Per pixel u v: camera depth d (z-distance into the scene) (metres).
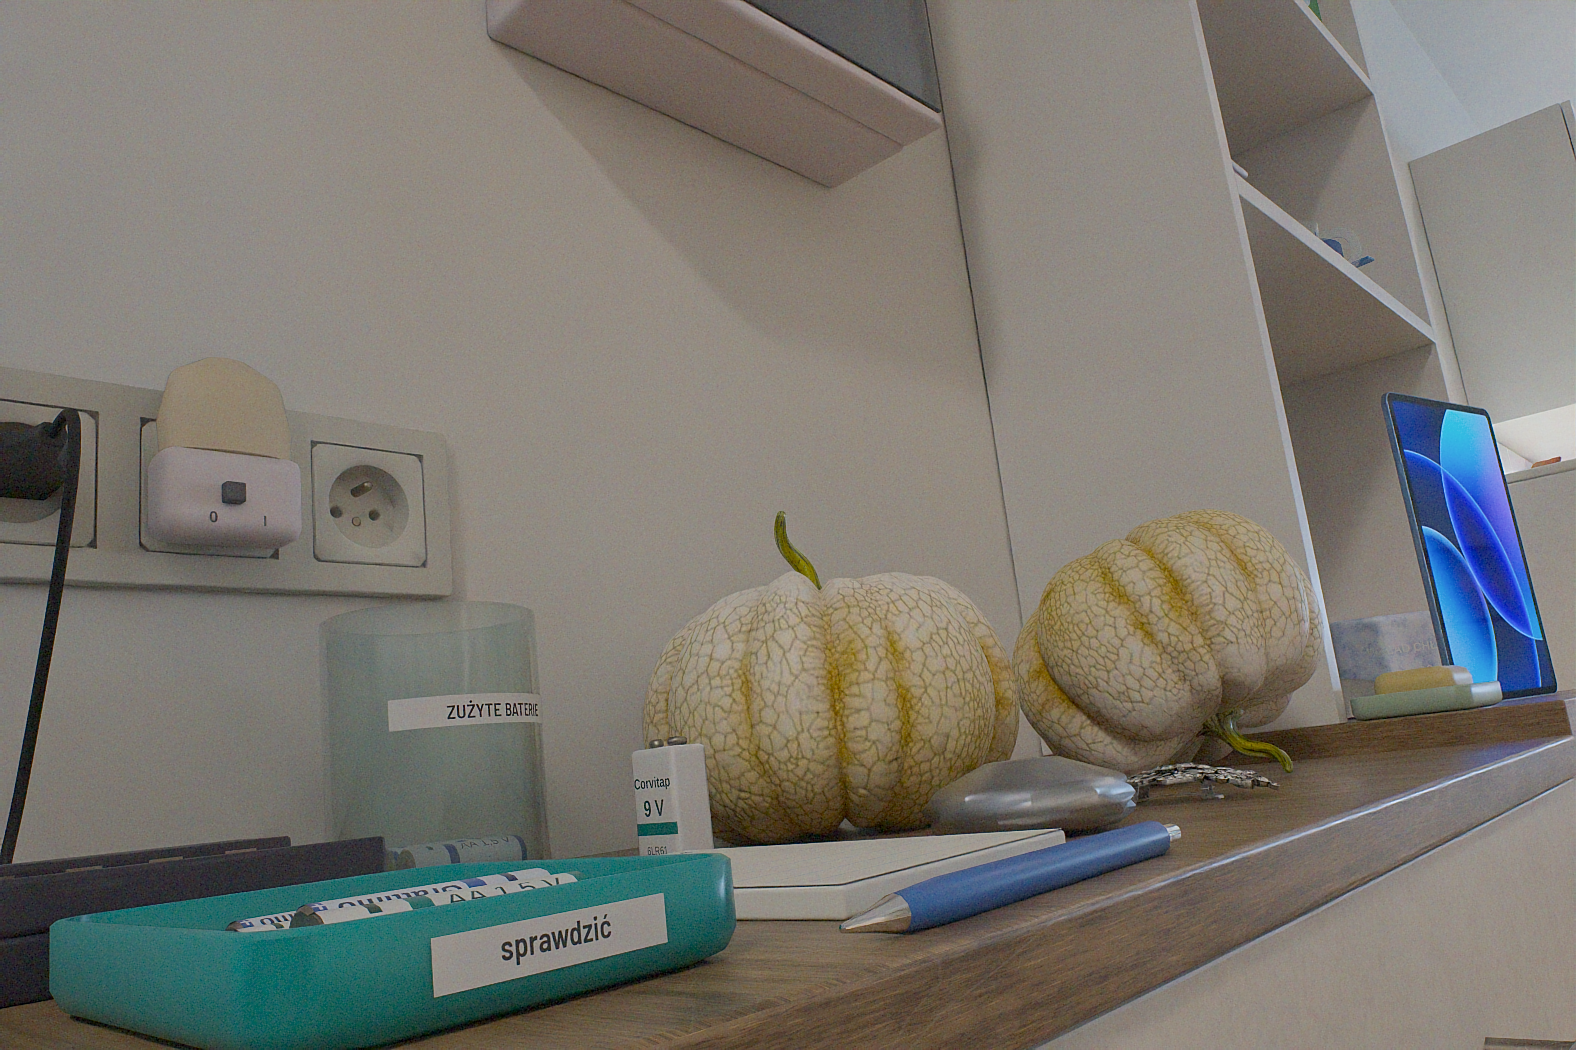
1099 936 0.224
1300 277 1.014
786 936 0.221
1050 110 0.934
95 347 0.455
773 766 0.460
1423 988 0.370
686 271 0.722
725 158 0.776
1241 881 0.277
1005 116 0.965
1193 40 0.851
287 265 0.524
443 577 0.538
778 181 0.814
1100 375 0.886
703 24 0.652
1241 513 0.802
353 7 0.582
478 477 0.576
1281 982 0.291
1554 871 0.546
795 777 0.458
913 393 0.880
